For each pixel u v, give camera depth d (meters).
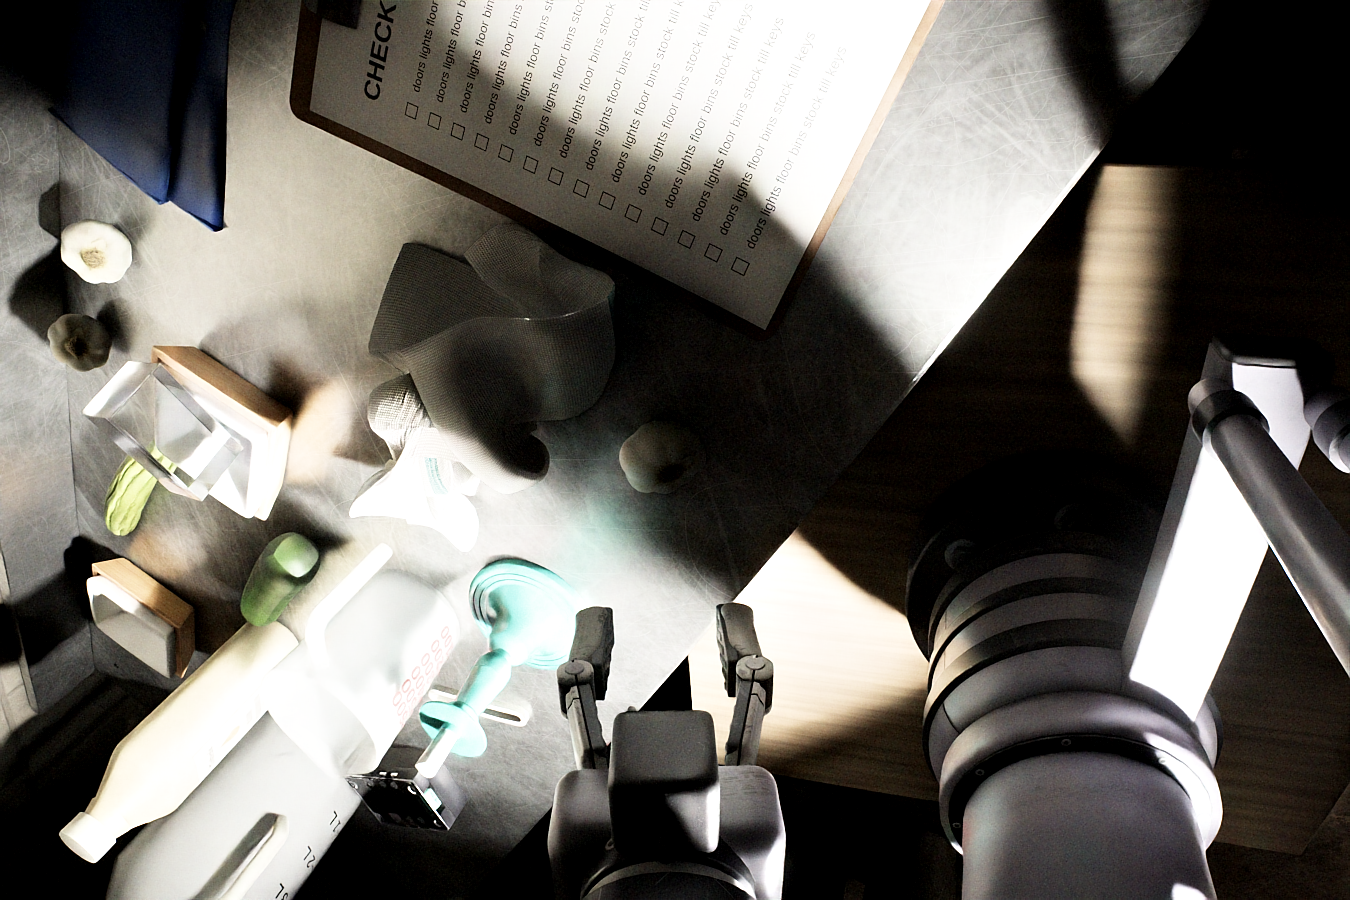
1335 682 0.506
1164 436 0.465
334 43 0.388
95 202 0.512
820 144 0.341
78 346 0.555
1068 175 0.316
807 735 0.709
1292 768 0.555
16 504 0.651
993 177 0.327
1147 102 0.872
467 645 0.620
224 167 0.458
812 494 0.443
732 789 0.174
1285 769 0.558
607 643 0.258
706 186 0.369
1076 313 0.447
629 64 0.349
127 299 0.552
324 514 0.597
